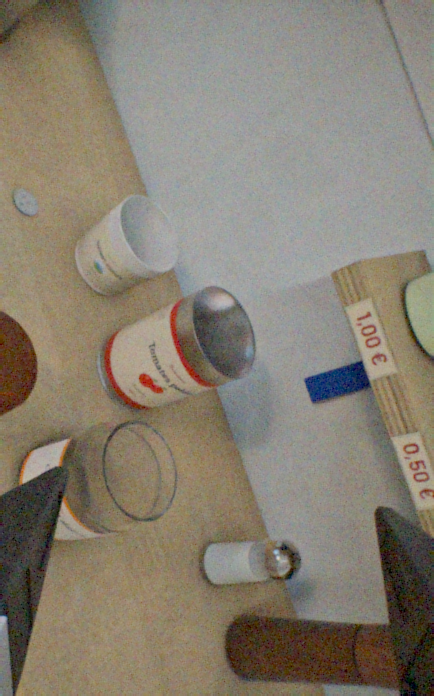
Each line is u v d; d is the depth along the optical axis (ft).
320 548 1.942
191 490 1.810
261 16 1.670
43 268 1.632
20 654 0.440
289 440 1.926
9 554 0.423
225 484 1.922
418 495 1.273
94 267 1.660
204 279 2.001
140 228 1.749
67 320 1.645
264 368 1.926
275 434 1.956
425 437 1.240
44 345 1.571
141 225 1.740
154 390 1.577
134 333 1.582
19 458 1.438
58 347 1.600
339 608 1.947
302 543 1.984
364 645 1.456
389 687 1.425
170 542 1.700
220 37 1.765
